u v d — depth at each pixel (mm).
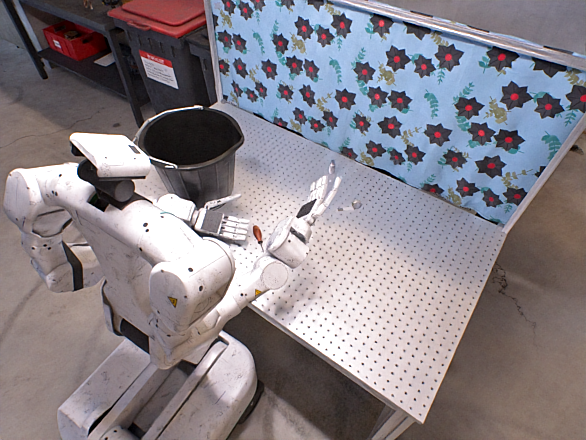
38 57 3262
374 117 1379
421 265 1222
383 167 1522
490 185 1285
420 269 1212
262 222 1333
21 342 1797
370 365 1008
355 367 1004
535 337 1853
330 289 1159
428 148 1325
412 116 1296
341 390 1676
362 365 1007
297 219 1024
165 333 782
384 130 1396
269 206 1384
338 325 1081
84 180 726
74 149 693
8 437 1536
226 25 1554
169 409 1263
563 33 1631
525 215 2387
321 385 1688
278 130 1692
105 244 773
